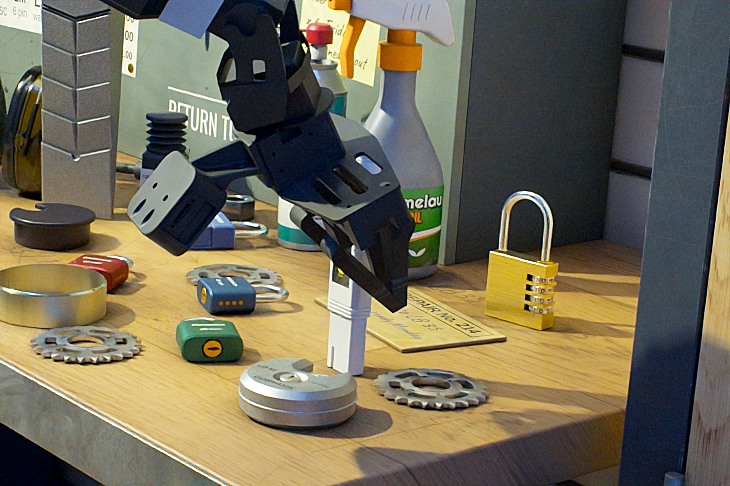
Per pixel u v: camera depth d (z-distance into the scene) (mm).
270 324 1237
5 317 1201
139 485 1022
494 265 1279
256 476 969
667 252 987
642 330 1008
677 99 969
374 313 1266
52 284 1267
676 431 998
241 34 956
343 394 1046
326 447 1017
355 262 1027
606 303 1342
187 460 988
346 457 1004
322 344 1201
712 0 943
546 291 1257
